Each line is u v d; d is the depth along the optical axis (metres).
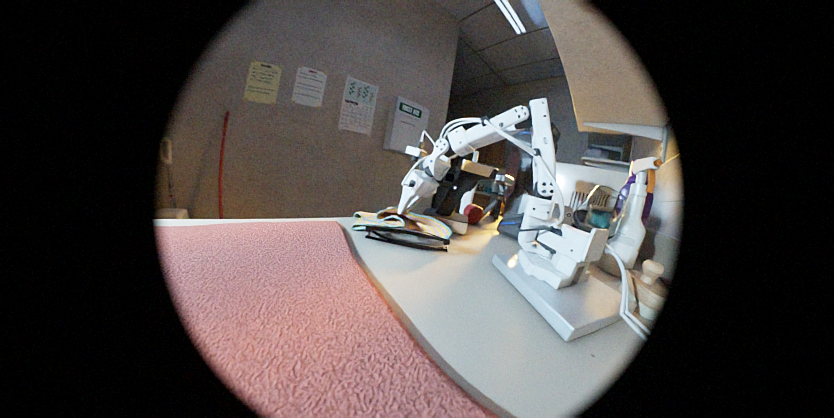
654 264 0.133
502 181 0.524
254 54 0.700
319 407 0.052
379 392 0.067
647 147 0.492
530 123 0.219
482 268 0.237
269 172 0.982
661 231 0.270
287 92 0.912
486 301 0.165
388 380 0.075
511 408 0.062
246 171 0.884
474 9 1.335
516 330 0.125
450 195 0.388
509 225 0.393
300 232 0.239
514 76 2.412
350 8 0.930
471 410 0.060
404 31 1.249
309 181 1.172
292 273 0.148
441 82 1.659
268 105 0.865
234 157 0.815
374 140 1.407
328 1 0.822
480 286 0.192
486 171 0.344
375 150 1.437
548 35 1.363
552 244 0.202
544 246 0.221
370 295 0.145
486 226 0.489
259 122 0.861
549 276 0.177
